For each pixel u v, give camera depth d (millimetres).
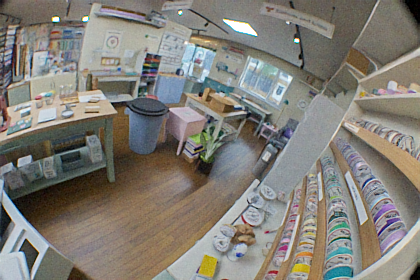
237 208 962
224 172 2464
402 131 192
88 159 1416
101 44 2192
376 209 176
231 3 1542
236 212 929
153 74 3489
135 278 838
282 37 2077
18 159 749
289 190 1419
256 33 2498
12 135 437
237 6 1582
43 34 3373
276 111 4389
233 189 2190
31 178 800
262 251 693
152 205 1538
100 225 1098
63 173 1113
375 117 441
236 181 2368
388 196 152
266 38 2616
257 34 2544
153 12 2367
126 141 2258
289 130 4004
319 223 388
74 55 5836
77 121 888
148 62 3185
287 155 1372
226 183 2254
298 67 3575
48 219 813
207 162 2075
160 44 3233
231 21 2314
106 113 1085
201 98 2726
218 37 4771
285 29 1667
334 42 1104
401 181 147
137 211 1405
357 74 699
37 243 331
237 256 593
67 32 4534
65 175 1111
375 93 384
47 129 693
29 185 762
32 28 2437
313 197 693
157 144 2483
